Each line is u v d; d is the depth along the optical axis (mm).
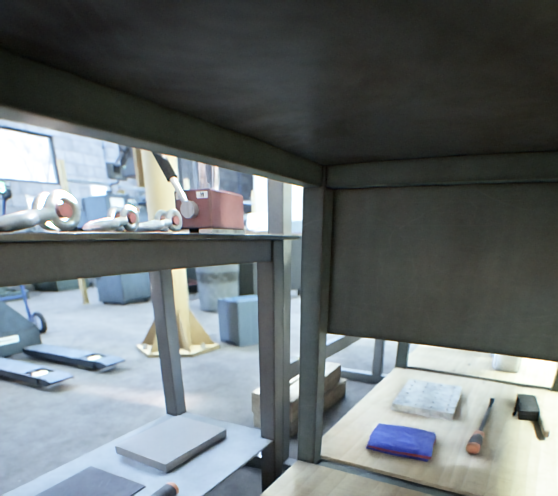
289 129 520
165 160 789
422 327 836
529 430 1238
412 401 1391
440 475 999
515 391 1567
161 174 2456
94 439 1654
